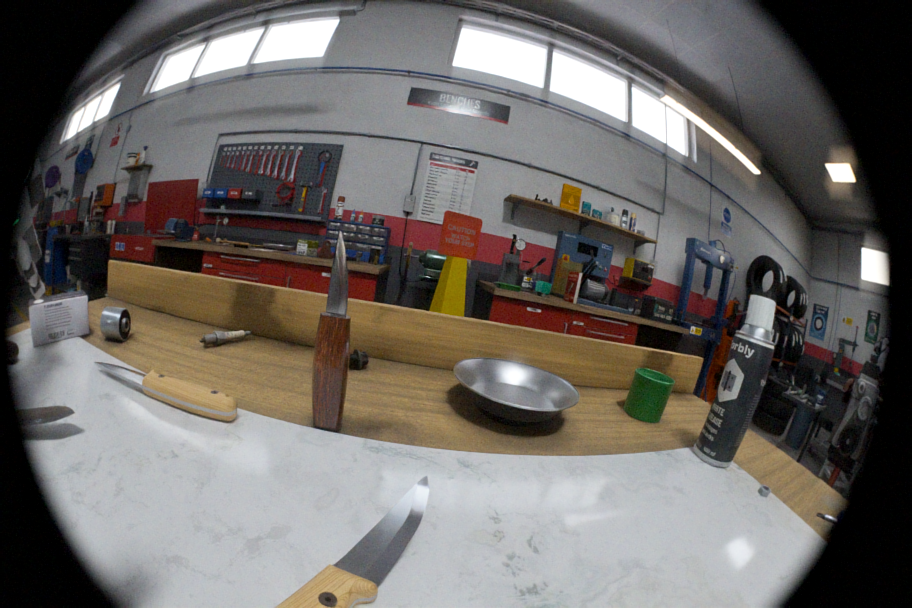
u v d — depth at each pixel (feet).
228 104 6.890
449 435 0.935
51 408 0.227
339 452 0.722
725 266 7.974
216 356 1.065
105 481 0.266
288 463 0.623
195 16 4.827
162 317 1.273
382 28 6.872
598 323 6.896
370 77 7.278
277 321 1.414
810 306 10.254
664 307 7.253
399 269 8.489
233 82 6.704
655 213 8.701
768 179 8.730
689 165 8.428
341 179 7.872
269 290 1.382
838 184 4.350
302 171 7.612
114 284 1.250
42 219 4.980
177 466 0.451
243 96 6.908
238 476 0.518
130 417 0.495
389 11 6.706
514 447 0.919
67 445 0.236
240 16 5.769
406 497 0.566
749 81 4.684
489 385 1.292
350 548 0.439
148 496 0.325
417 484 0.614
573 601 0.354
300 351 1.365
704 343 9.868
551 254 8.722
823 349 8.617
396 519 0.498
